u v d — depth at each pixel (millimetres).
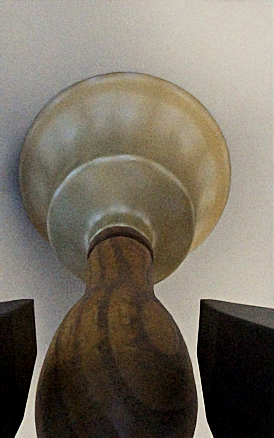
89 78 194
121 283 95
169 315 85
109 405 57
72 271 150
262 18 189
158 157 152
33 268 208
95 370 64
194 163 173
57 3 192
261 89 192
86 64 195
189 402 63
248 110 194
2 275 210
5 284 210
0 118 200
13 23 194
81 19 193
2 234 207
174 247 145
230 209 200
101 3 191
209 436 218
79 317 80
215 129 190
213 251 203
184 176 156
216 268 204
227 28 190
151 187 143
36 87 197
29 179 192
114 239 121
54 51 195
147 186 143
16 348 60
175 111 184
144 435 53
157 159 150
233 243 202
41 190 182
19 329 62
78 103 187
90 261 118
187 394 64
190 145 177
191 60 193
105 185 143
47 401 62
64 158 167
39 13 193
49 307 211
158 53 193
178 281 205
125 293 87
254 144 196
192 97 191
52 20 193
